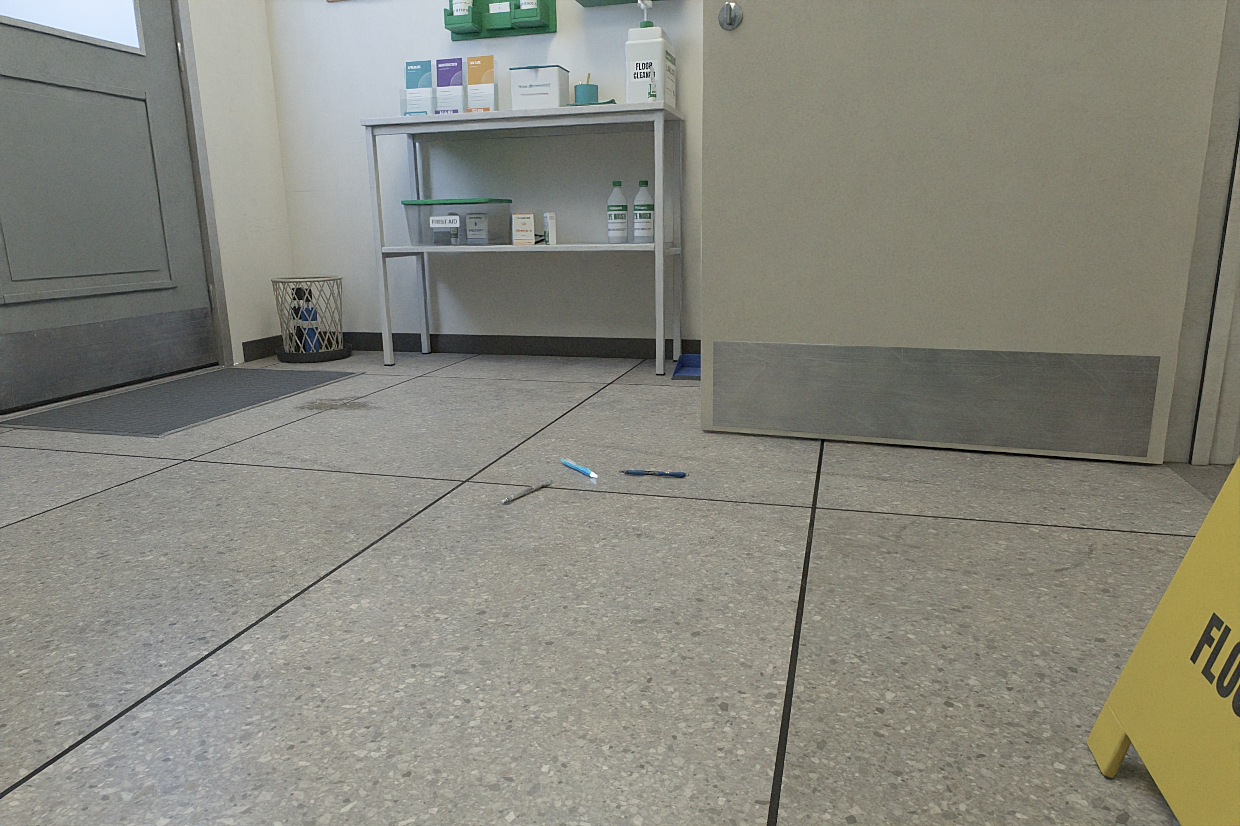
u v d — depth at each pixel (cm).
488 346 310.5
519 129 284.6
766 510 138.3
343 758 75.5
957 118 157.1
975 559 117.1
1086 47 147.2
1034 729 78.0
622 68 275.1
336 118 307.9
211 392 245.0
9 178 217.5
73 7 233.1
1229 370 155.2
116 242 250.1
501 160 293.9
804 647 93.7
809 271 173.2
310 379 263.4
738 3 166.6
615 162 282.8
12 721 82.1
